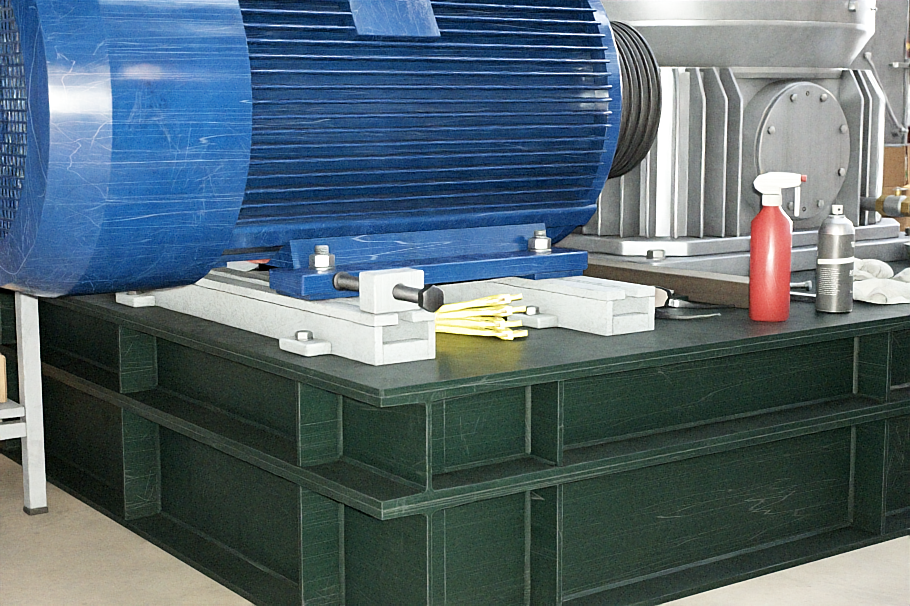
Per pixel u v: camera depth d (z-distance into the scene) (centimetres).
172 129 212.8
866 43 379.6
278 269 235.8
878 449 266.6
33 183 210.0
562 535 231.4
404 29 236.6
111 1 208.6
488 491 211.7
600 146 265.4
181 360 268.9
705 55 321.8
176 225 221.2
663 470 243.0
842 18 330.2
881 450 266.1
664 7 316.6
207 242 227.6
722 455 251.0
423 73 238.1
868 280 286.9
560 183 269.6
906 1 397.5
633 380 236.7
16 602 237.0
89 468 311.9
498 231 261.6
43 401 332.1
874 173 353.5
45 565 255.7
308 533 222.2
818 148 335.2
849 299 267.0
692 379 244.6
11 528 277.7
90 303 283.1
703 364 245.7
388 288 217.4
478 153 247.8
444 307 244.1
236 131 219.0
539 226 267.1
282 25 224.0
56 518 284.3
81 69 205.1
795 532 264.6
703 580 242.8
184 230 223.0
